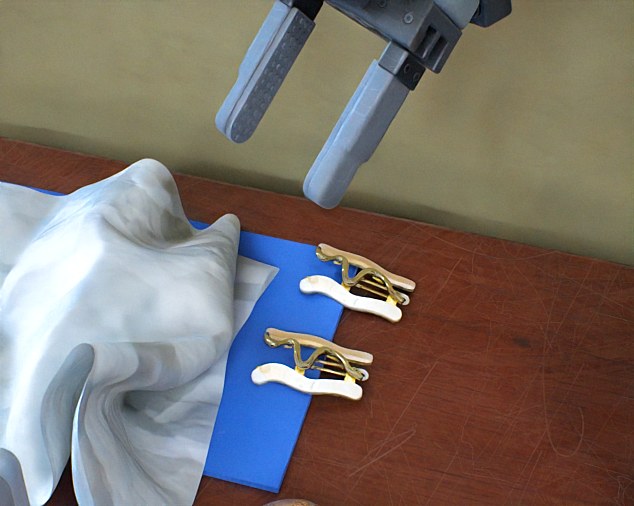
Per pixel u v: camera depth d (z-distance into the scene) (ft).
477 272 2.772
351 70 2.908
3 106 3.267
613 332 2.654
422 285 2.748
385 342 2.643
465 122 2.902
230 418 2.499
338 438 2.482
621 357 2.609
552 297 2.722
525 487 2.400
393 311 2.674
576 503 2.374
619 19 2.645
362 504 2.380
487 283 2.751
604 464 2.432
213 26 2.944
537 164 2.912
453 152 2.959
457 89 2.858
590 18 2.663
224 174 3.190
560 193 2.940
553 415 2.513
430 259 2.800
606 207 2.925
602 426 2.493
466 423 2.503
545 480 2.410
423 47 1.895
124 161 3.028
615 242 2.974
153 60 3.048
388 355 2.620
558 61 2.744
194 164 3.199
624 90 2.738
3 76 3.208
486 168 2.958
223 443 2.459
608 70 2.721
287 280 2.743
